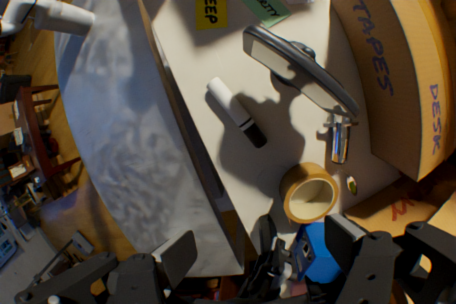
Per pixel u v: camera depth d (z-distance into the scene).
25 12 0.101
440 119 0.100
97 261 0.052
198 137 0.802
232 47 0.239
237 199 0.317
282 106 0.258
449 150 0.105
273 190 0.303
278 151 0.281
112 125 0.443
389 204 0.229
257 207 0.318
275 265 0.156
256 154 0.287
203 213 0.493
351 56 0.214
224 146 0.289
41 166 0.756
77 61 0.392
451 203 0.085
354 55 0.209
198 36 0.238
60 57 0.390
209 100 0.269
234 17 0.223
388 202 0.235
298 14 0.207
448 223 0.073
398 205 0.210
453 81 0.072
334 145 0.246
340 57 0.219
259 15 0.216
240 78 0.253
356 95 0.234
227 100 0.243
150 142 0.443
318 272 0.236
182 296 1.131
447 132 0.100
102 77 0.402
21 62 1.023
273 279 0.150
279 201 0.309
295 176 0.256
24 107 0.640
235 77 0.253
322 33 0.211
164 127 0.426
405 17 0.076
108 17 0.342
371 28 0.137
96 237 1.610
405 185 0.231
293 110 0.258
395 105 0.156
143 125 0.431
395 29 0.096
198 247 0.545
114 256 0.059
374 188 0.278
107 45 0.371
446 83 0.080
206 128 0.283
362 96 0.232
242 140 0.282
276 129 0.270
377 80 0.178
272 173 0.294
